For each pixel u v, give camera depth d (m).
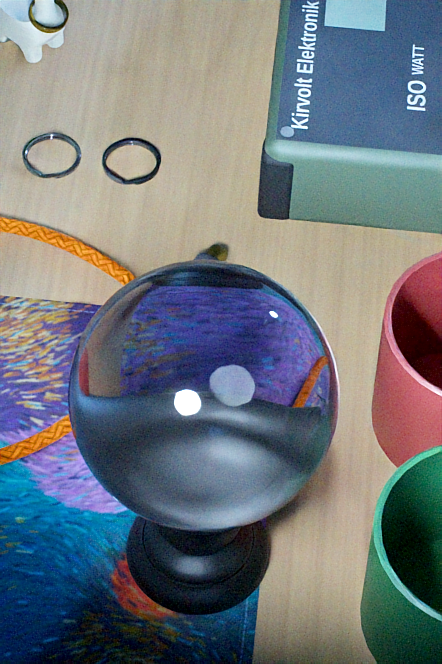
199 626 0.689
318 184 0.791
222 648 0.683
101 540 0.712
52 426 0.737
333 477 0.735
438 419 0.685
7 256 0.805
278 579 0.704
